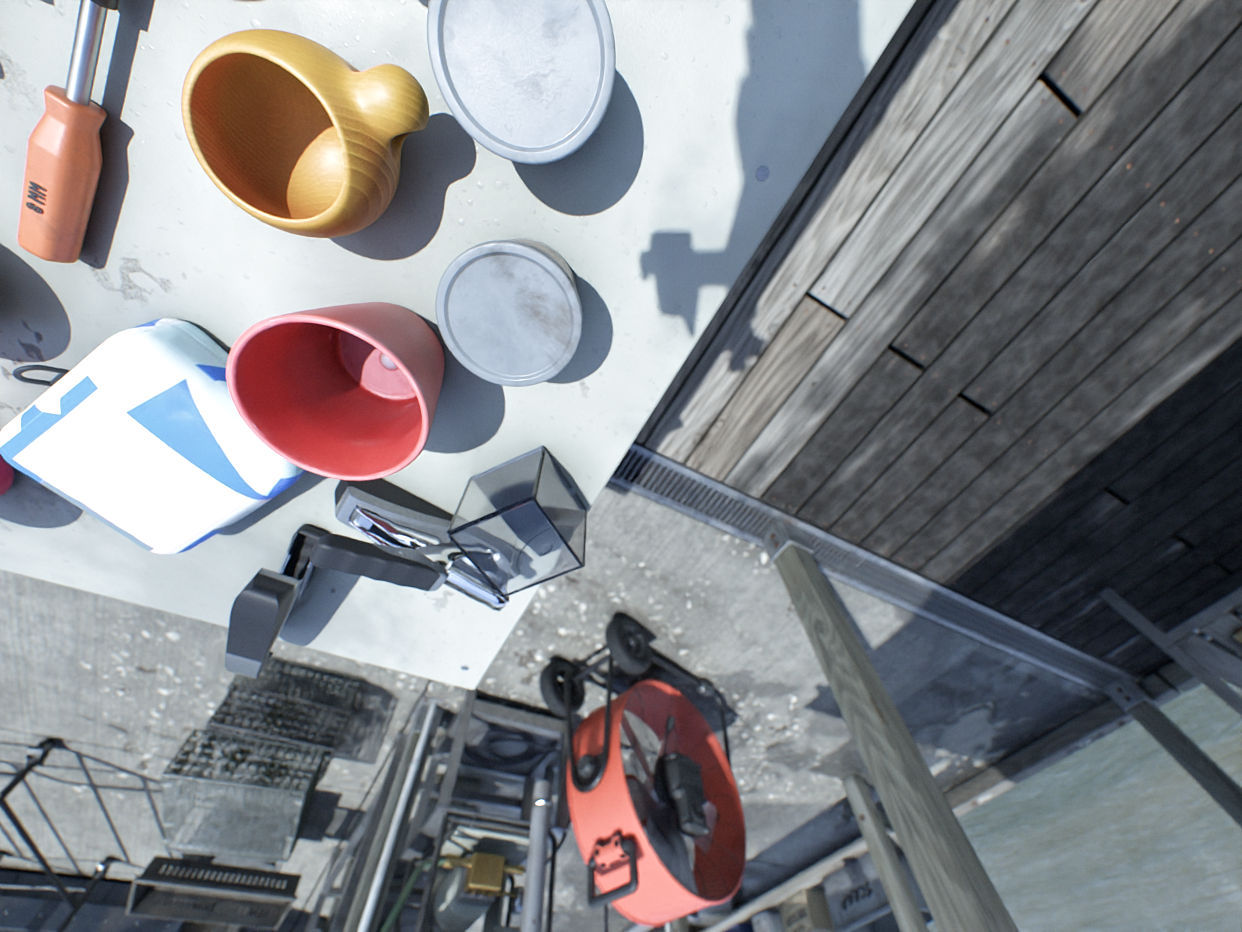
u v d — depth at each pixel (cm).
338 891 253.2
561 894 320.9
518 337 28.4
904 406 138.5
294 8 25.7
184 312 33.5
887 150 104.5
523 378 29.7
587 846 138.6
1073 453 150.9
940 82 98.7
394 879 292.7
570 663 190.2
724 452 143.3
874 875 239.2
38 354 34.4
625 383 38.2
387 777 197.0
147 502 34.9
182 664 179.2
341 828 254.3
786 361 129.1
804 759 243.6
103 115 26.8
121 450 32.6
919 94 99.6
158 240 31.1
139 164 28.9
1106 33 96.0
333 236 27.2
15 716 189.7
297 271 32.5
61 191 27.4
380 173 25.4
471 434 39.8
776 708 217.5
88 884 263.5
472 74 21.9
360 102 23.2
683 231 32.6
